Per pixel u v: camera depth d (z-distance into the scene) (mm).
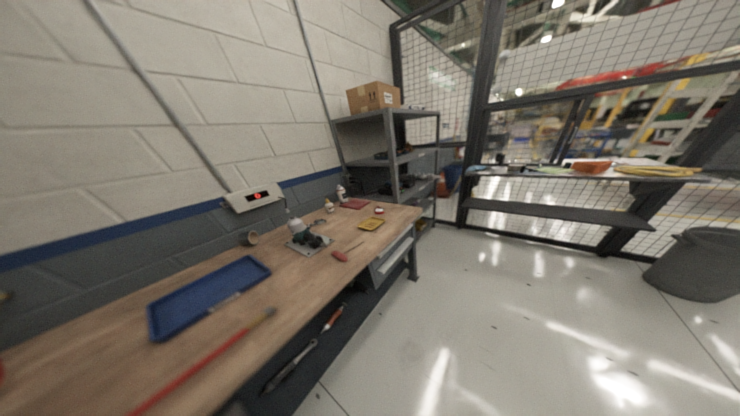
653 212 1161
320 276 614
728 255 883
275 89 861
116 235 588
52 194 488
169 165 644
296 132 988
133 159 580
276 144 919
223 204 796
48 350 468
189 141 670
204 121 693
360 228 907
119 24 508
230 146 771
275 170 946
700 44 810
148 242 647
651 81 891
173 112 611
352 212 1115
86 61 482
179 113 635
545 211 1345
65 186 500
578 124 1110
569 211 1306
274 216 1001
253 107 805
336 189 1213
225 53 692
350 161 1357
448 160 3634
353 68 1197
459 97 3236
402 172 2069
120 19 507
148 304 545
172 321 505
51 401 362
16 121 432
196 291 607
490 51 1148
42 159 466
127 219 598
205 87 671
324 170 1201
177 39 594
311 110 1029
